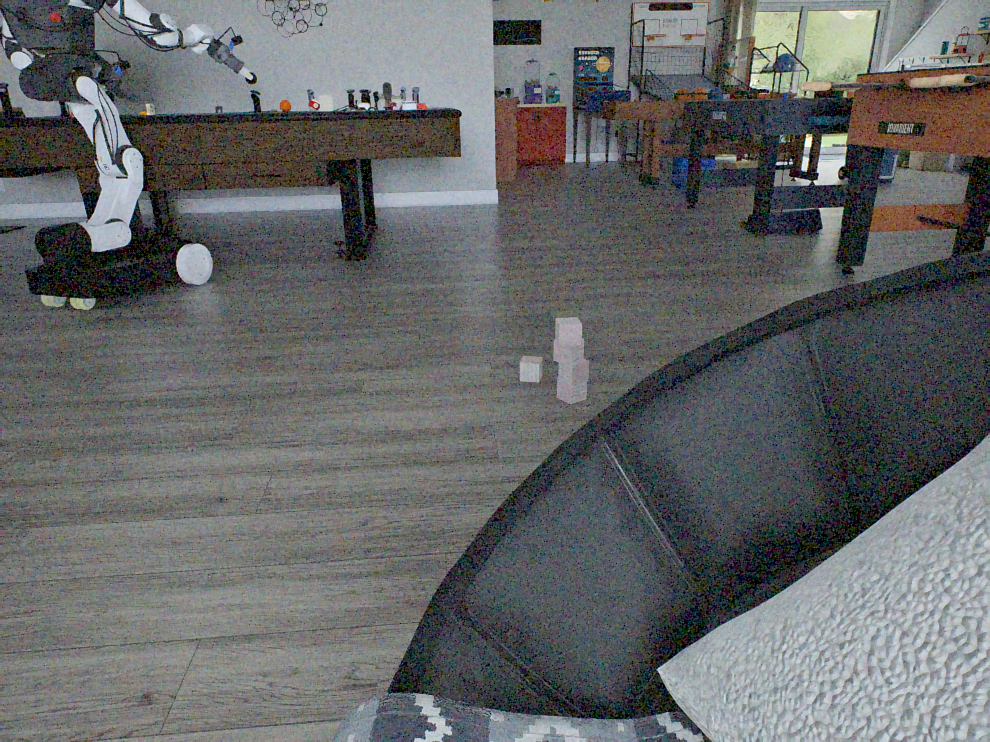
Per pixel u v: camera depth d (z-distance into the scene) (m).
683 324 2.603
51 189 5.529
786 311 0.591
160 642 1.098
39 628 1.133
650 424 0.602
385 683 1.011
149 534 1.378
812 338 0.597
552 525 0.580
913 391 0.536
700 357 0.604
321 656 1.063
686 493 0.577
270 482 1.561
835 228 4.447
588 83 9.264
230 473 1.603
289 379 2.152
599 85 9.342
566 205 5.683
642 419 0.608
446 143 3.405
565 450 0.599
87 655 1.074
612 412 0.609
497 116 7.170
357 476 1.579
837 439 0.577
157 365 2.294
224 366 2.273
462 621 0.549
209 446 1.734
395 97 3.802
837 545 0.555
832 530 0.551
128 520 1.427
